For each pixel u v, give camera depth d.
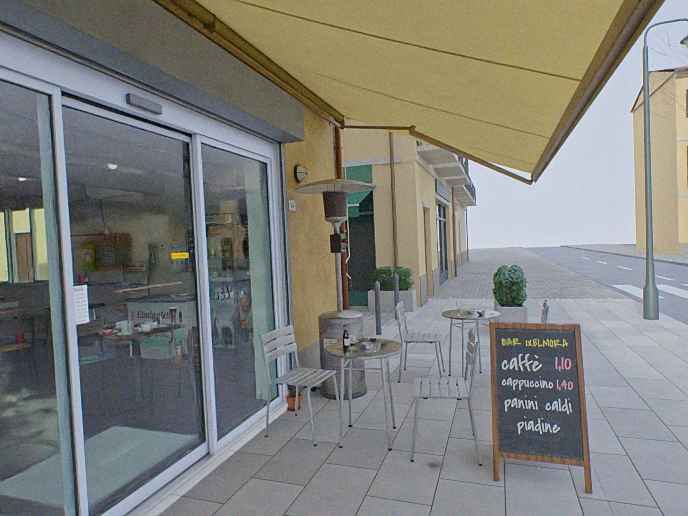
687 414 3.552
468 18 1.694
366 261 10.368
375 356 3.080
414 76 2.675
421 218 10.305
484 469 2.853
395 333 7.172
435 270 12.112
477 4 1.566
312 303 4.888
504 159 4.461
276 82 3.887
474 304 9.888
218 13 2.926
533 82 2.131
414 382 3.275
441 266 15.039
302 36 2.690
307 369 3.751
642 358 5.156
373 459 3.048
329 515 2.441
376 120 4.849
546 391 2.722
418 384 3.226
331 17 2.180
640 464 2.827
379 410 3.928
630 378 4.478
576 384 2.677
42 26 1.879
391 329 7.509
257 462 3.080
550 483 2.658
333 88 3.967
